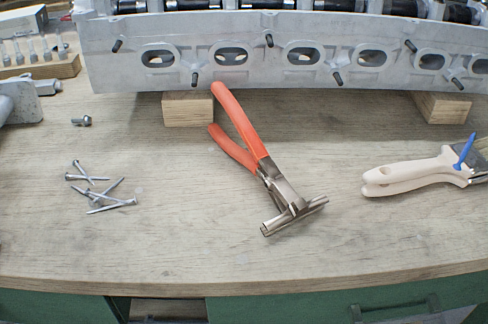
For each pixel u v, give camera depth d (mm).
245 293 359
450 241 377
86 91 608
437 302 453
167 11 444
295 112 561
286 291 361
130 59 473
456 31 448
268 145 500
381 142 510
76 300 423
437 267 357
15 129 525
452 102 521
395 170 415
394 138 518
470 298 495
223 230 391
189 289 349
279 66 496
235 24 438
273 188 401
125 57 470
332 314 473
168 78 496
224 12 427
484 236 380
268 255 368
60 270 343
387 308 478
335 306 457
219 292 355
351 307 454
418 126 543
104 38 436
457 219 401
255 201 423
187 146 496
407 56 489
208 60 479
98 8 419
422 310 498
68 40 793
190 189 436
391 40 460
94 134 515
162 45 447
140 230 388
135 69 485
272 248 374
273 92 605
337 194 433
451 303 496
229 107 431
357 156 486
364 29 448
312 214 409
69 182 440
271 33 446
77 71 658
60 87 600
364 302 457
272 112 560
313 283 354
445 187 442
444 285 452
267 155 412
